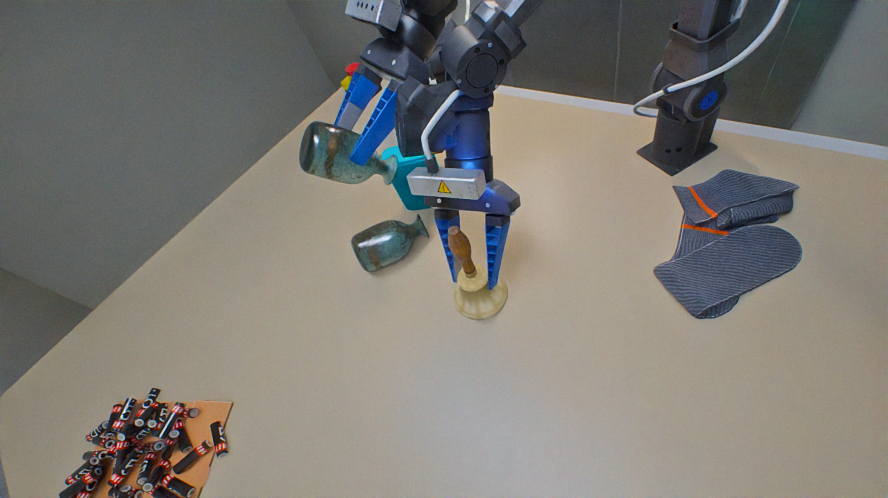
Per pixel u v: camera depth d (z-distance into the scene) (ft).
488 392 1.562
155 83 5.560
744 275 1.538
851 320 1.361
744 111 3.670
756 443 1.234
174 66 5.670
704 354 1.430
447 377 1.644
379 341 1.836
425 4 1.317
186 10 5.546
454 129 1.412
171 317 2.318
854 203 1.607
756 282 1.515
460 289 1.719
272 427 1.722
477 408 1.536
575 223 1.932
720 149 1.960
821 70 3.101
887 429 1.162
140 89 5.445
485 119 1.421
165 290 2.483
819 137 1.854
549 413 1.455
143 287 2.564
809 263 1.516
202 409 1.832
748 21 3.107
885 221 1.528
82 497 1.667
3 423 2.180
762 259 1.555
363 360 1.799
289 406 1.761
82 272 5.631
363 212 2.407
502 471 1.384
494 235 1.552
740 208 1.639
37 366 2.390
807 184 1.717
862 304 1.380
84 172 5.265
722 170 1.828
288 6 6.661
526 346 1.631
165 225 6.319
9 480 1.932
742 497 1.166
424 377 1.671
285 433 1.689
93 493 1.717
